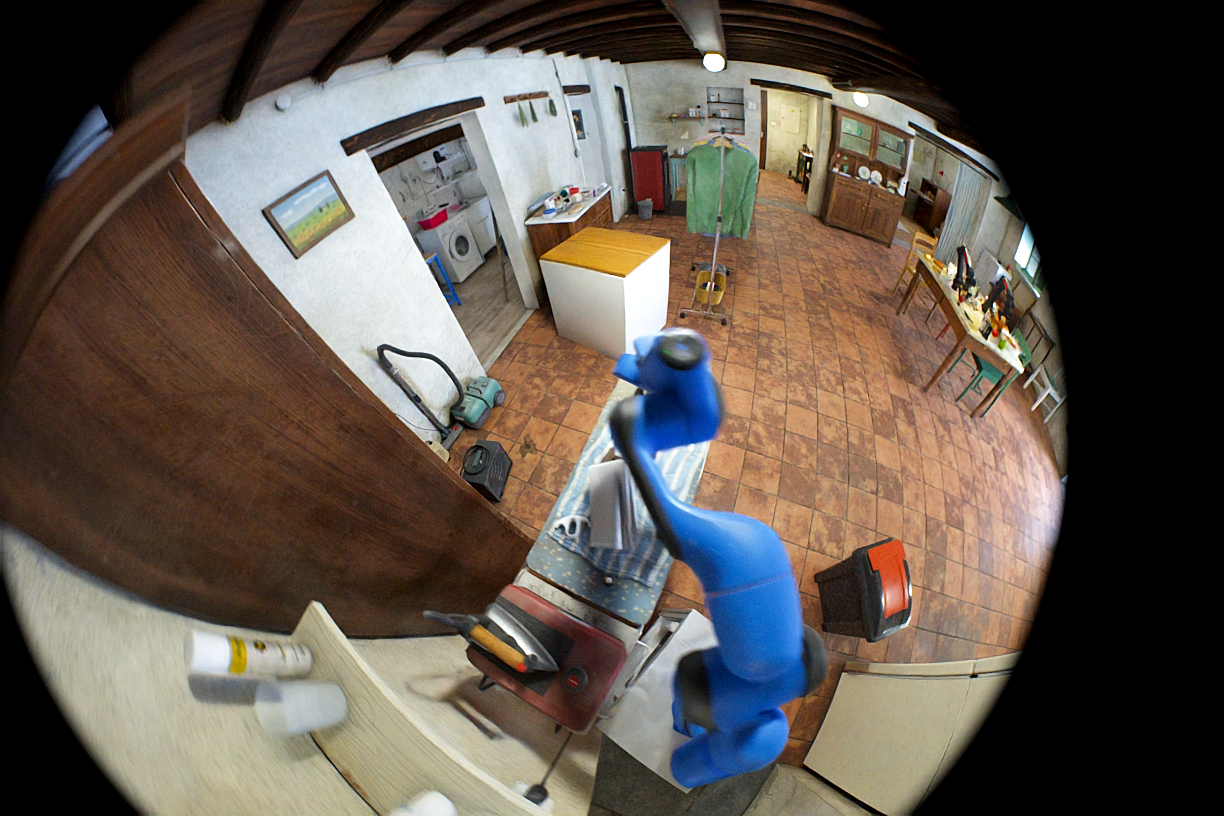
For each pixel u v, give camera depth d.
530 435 2.137
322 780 0.198
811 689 0.194
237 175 0.672
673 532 0.321
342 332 1.425
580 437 2.008
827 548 1.138
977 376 0.724
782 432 1.575
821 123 1.707
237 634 0.352
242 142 0.603
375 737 0.258
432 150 2.901
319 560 0.514
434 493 0.772
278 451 0.404
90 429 0.138
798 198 3.340
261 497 0.391
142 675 0.116
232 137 0.552
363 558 0.615
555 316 2.472
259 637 0.394
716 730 0.270
